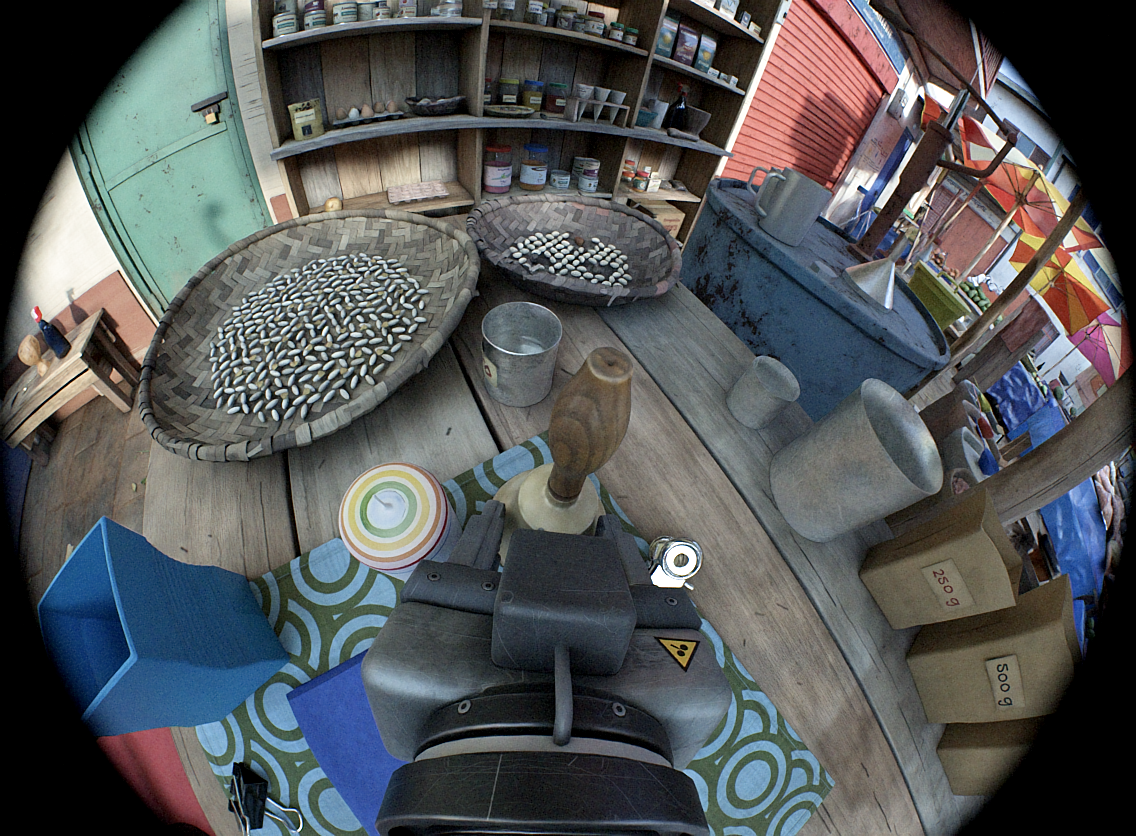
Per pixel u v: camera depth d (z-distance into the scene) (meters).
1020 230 2.489
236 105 0.573
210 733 0.089
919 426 0.194
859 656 0.185
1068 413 1.349
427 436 0.241
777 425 0.309
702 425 0.291
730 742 0.148
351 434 0.230
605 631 0.064
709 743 0.148
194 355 0.230
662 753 0.051
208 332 0.250
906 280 1.089
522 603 0.063
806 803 0.116
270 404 0.220
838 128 1.989
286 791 0.088
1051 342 2.617
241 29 0.342
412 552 0.124
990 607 0.113
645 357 0.328
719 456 0.275
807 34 1.108
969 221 3.572
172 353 0.206
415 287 0.330
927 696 0.150
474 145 1.014
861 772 0.126
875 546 0.239
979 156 0.986
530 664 0.065
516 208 0.416
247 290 0.292
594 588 0.071
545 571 0.075
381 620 0.164
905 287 0.518
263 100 0.500
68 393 0.507
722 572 0.218
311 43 0.540
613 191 1.454
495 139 1.229
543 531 0.095
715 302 0.497
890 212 0.433
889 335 0.316
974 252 3.760
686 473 0.260
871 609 0.210
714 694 0.063
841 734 0.148
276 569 0.163
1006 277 3.233
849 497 0.192
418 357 0.214
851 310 0.327
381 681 0.057
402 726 0.059
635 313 0.367
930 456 0.181
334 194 1.071
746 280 0.429
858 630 0.198
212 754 0.081
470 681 0.061
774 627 0.198
